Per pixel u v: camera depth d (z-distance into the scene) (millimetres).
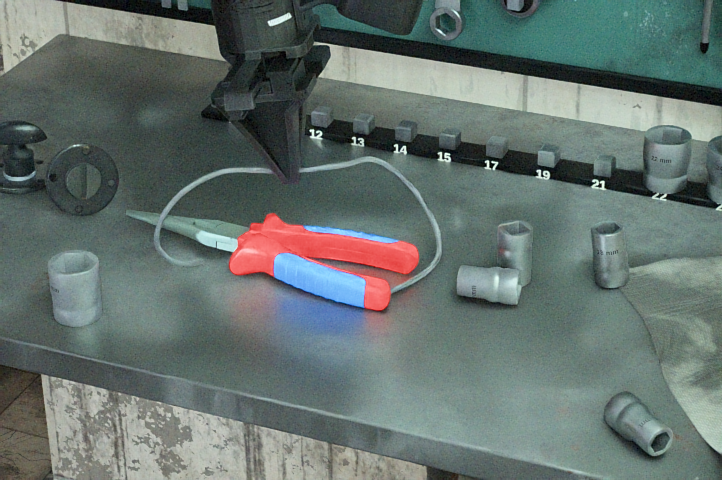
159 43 1504
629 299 1160
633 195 1280
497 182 1299
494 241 1227
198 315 1151
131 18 1503
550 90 1384
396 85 1435
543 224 1246
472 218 1254
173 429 1704
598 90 1368
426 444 1041
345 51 1438
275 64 1104
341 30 1405
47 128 1382
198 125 1383
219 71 1467
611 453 1022
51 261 1136
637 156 1331
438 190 1290
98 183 1253
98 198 1262
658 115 1359
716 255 1207
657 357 1104
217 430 1683
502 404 1064
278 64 1103
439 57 1379
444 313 1150
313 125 1367
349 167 1321
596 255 1164
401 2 1074
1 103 1421
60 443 1772
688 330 1121
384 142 1342
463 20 1347
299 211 1266
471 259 1207
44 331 1137
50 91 1438
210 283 1185
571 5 1323
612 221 1168
